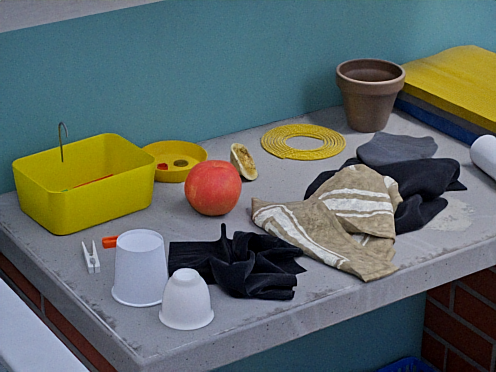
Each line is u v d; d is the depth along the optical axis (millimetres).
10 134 1910
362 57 2244
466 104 2102
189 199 1866
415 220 1838
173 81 2038
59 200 1788
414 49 2307
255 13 2076
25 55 1872
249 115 2153
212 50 2057
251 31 2086
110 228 1847
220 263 1683
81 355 1735
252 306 1669
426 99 2160
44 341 1494
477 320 2475
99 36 1929
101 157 1964
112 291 1690
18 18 1842
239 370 2381
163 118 2056
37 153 1890
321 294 1697
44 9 1860
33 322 1529
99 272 1739
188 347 1588
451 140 2126
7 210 1891
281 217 1825
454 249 1807
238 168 1970
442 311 2561
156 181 1980
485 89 2140
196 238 1825
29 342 1492
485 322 2457
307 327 1692
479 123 2080
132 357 1569
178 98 2057
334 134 2135
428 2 2281
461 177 2007
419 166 1919
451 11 2321
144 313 1651
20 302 1567
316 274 1742
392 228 1808
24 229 1841
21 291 1872
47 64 1898
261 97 2152
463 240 1830
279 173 2010
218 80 2087
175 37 2007
